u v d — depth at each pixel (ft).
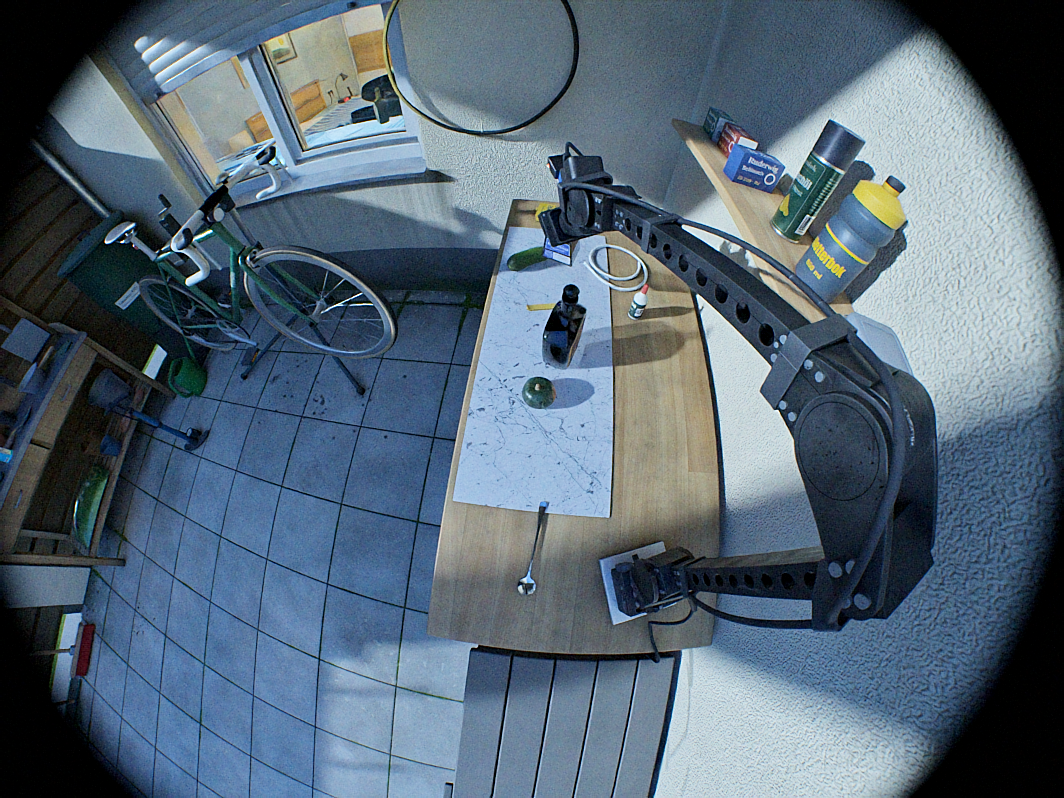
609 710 1.825
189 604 3.407
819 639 0.876
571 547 1.958
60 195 2.134
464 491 2.103
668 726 1.750
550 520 2.034
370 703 3.149
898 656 0.489
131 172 2.666
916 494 0.337
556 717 1.817
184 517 4.107
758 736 0.918
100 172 2.413
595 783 1.495
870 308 0.907
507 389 2.414
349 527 4.319
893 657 0.505
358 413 5.102
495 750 1.672
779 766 0.699
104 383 3.862
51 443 2.236
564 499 2.081
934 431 0.294
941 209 0.480
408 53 2.209
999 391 0.362
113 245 2.910
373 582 3.990
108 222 2.741
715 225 2.429
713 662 1.605
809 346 0.437
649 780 1.465
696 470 2.154
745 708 1.116
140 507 4.055
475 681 1.964
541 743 1.710
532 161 3.563
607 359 2.524
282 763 2.417
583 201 1.187
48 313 2.495
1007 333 0.333
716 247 2.450
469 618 1.760
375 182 3.914
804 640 0.960
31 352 2.189
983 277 0.386
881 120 0.602
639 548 1.920
